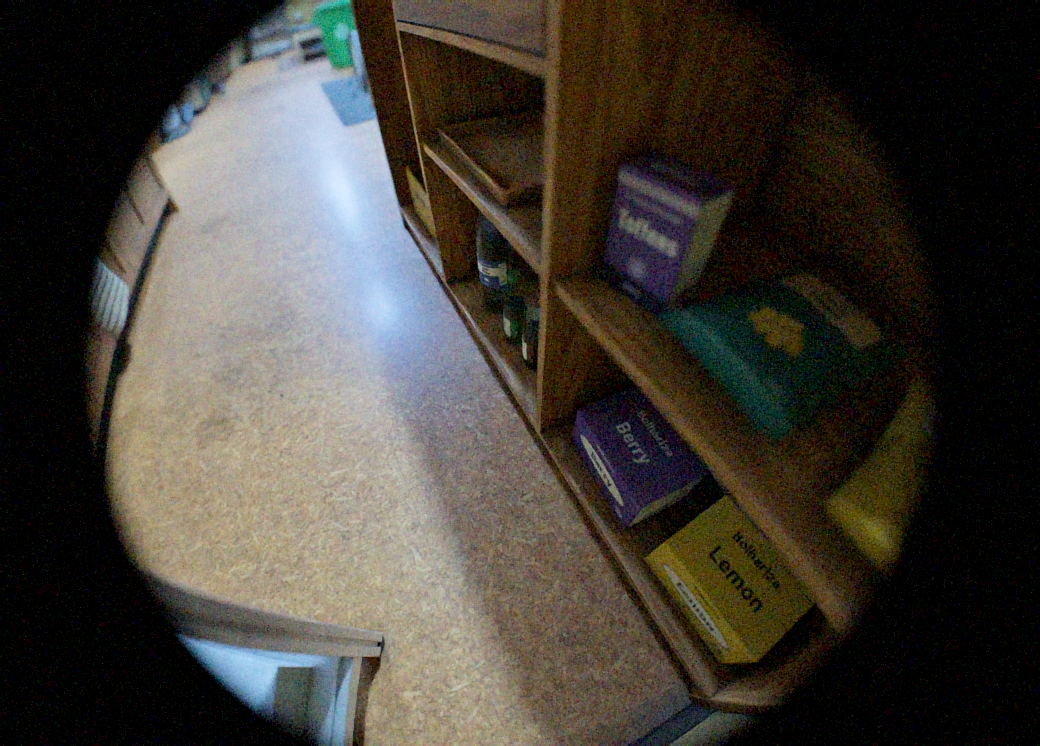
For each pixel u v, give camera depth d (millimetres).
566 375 674
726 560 512
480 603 680
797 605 463
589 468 731
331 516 788
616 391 828
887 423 335
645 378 383
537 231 558
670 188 336
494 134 800
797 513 289
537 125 832
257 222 1614
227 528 766
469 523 776
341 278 1311
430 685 594
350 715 473
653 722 544
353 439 907
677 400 364
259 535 759
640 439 641
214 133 2695
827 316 346
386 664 614
